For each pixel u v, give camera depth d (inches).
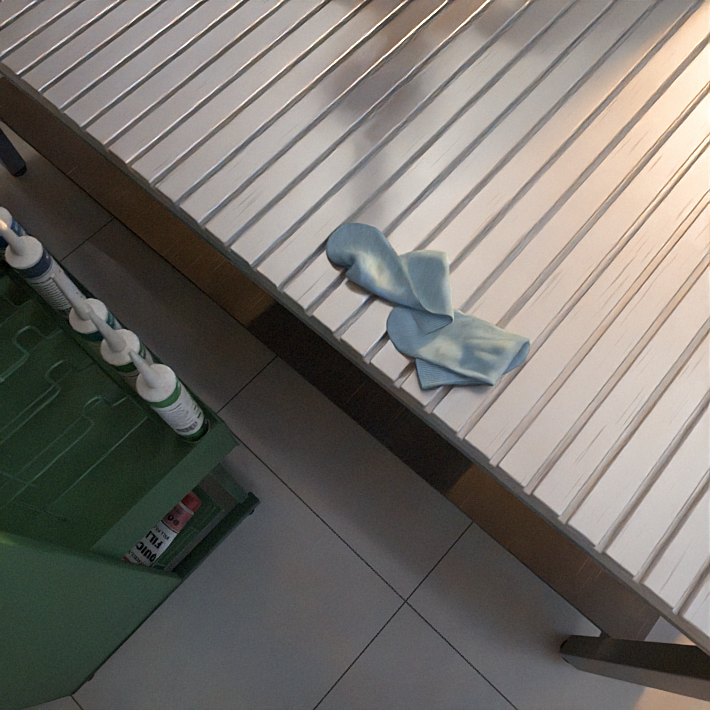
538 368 28.97
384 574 55.27
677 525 26.92
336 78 35.10
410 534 56.46
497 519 47.78
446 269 30.24
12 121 61.42
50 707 51.76
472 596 54.59
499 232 31.53
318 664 52.78
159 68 35.72
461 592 54.71
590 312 29.95
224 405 60.82
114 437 39.52
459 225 31.69
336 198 32.30
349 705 51.69
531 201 32.17
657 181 32.56
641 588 26.10
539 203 32.12
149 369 30.07
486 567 55.43
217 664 52.82
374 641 53.37
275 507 57.37
